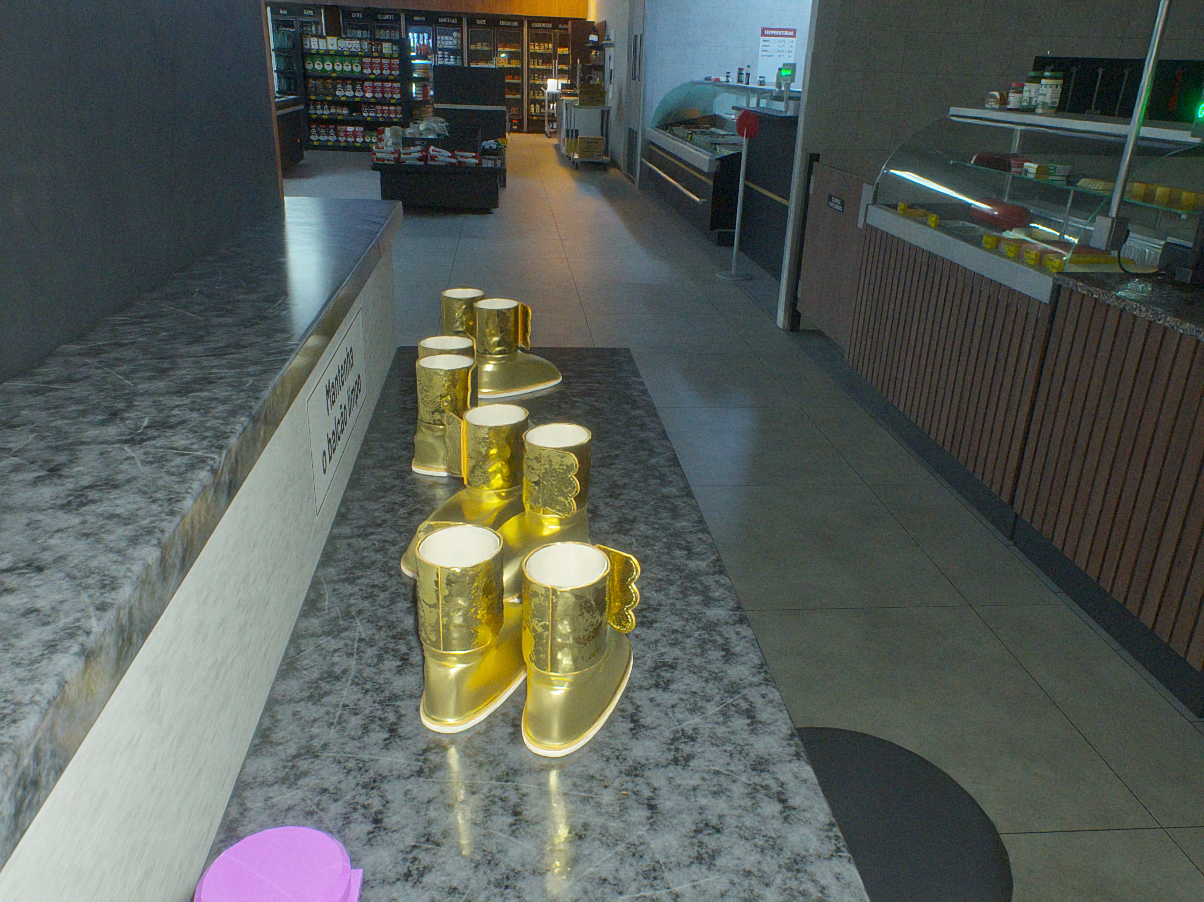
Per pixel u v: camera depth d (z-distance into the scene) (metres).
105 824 0.355
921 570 2.976
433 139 9.268
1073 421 2.781
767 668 0.632
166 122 0.781
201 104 0.871
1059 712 2.341
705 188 8.278
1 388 0.518
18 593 0.330
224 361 0.578
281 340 0.624
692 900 0.455
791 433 4.051
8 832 0.258
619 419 1.061
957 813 0.994
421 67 14.101
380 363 1.127
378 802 0.506
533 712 0.542
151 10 0.753
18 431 0.463
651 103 11.301
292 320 0.671
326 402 0.779
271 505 0.601
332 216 1.095
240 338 0.625
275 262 0.849
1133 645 2.576
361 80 14.484
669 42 11.070
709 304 6.191
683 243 8.270
